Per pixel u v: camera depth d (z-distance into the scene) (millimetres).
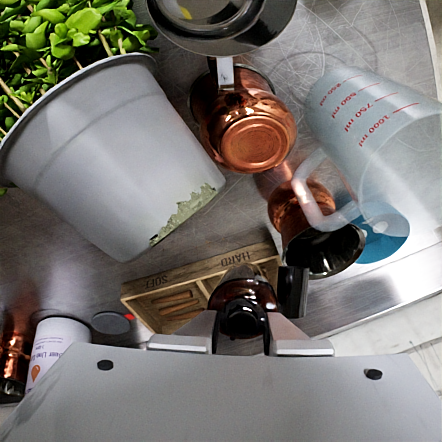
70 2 196
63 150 183
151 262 471
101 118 184
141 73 206
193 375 128
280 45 316
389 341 455
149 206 193
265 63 327
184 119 355
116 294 504
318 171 412
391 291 498
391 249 472
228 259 464
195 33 296
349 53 326
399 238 465
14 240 423
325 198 381
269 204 400
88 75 181
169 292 505
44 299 497
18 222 407
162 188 194
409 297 478
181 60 317
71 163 185
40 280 472
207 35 296
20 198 387
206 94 308
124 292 473
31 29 186
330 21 304
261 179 410
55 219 411
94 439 89
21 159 187
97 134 184
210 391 118
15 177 200
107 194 190
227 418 103
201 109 311
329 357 140
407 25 308
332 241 390
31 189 202
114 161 187
